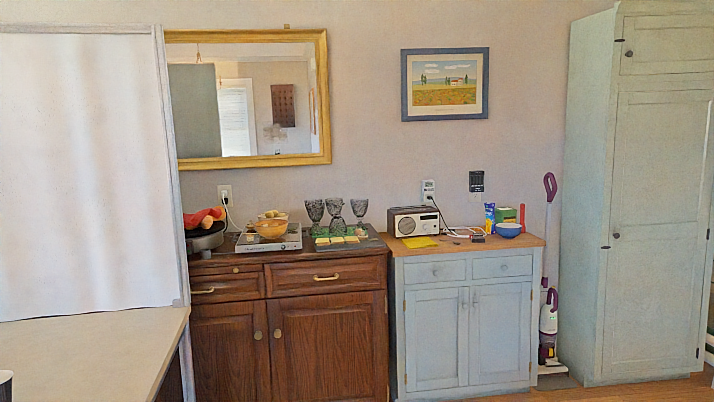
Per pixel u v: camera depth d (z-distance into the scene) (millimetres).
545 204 2719
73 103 1716
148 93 1745
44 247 1786
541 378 2680
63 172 1750
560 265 2746
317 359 2139
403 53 2438
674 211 2414
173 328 1675
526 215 2715
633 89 2268
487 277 2345
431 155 2581
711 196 2421
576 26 2481
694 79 2300
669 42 2259
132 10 2267
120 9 2260
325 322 2114
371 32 2429
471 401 2503
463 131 2582
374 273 2111
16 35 1654
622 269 2431
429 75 2493
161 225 1827
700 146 2372
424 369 2392
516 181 2672
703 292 2508
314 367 2143
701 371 2739
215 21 2323
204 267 2010
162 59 1697
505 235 2370
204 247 2074
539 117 2626
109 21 2263
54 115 1714
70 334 1664
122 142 1762
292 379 2139
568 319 2702
